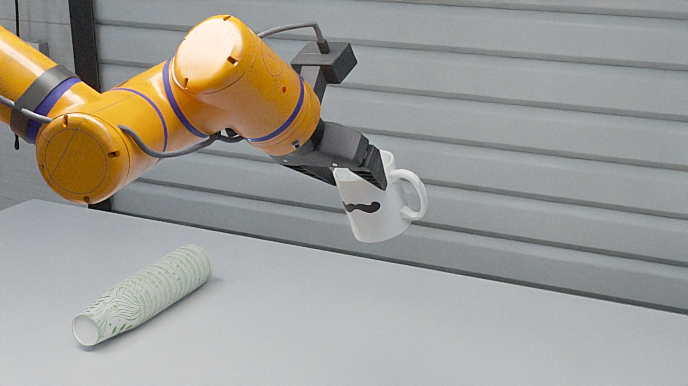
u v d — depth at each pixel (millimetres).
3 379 2111
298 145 1592
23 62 1446
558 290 2544
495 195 2562
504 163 2521
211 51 1497
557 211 2491
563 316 2271
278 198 2833
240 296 2415
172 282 2343
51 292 2470
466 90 2524
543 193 2495
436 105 2569
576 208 2476
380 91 2641
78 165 1411
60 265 2609
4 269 2599
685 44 2275
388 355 2144
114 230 2804
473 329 2232
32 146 3267
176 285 2351
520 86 2461
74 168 1414
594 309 2295
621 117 2383
